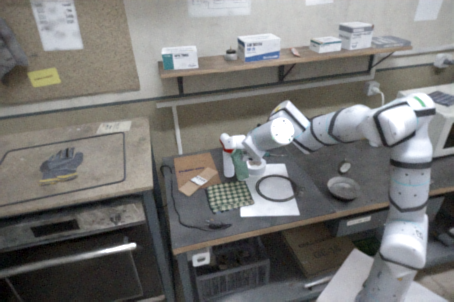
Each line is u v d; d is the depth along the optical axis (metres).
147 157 1.220
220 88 1.594
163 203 1.885
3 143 1.358
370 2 1.563
